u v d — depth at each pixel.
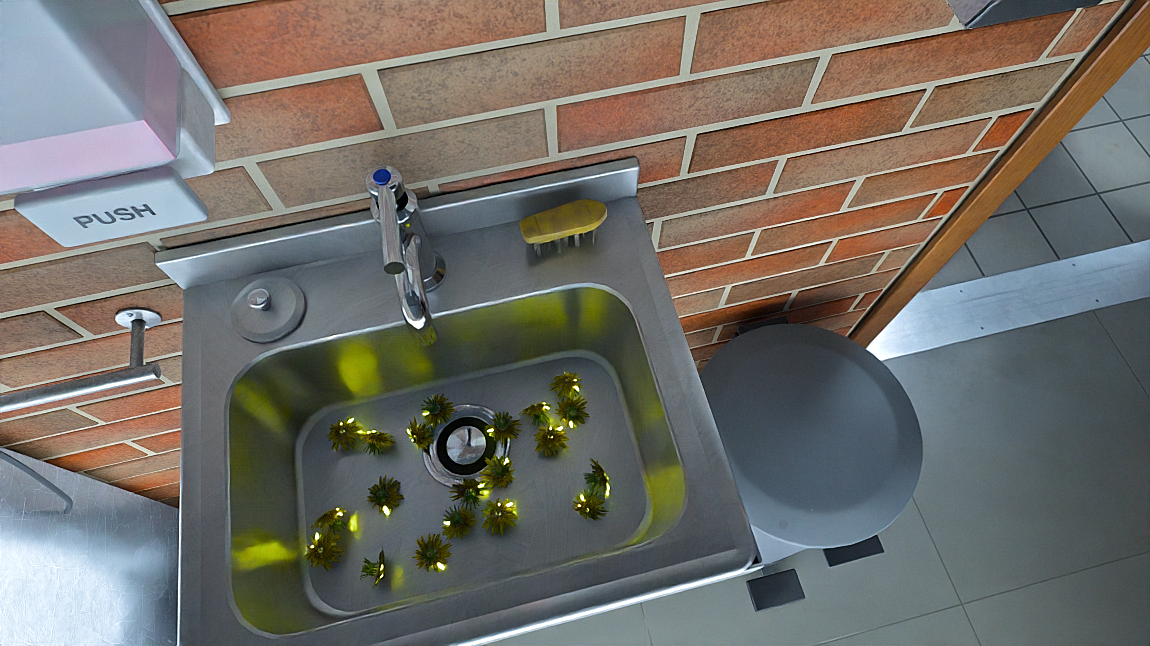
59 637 0.843
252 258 0.625
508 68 0.519
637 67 0.551
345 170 0.574
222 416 0.586
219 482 0.561
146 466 1.033
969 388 1.493
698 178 0.713
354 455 0.695
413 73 0.501
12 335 0.665
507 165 0.624
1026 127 0.785
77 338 0.696
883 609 1.297
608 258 0.654
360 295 0.638
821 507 0.902
